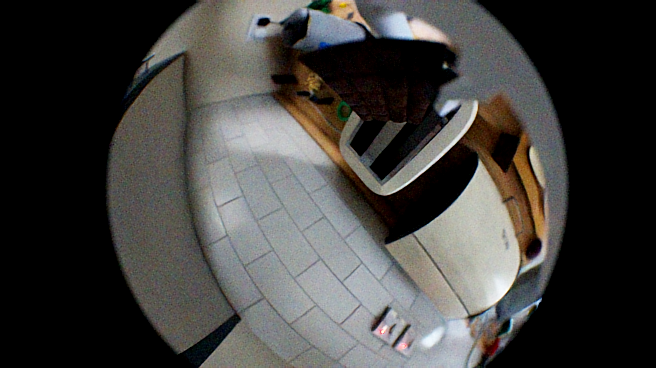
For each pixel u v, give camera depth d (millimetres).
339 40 232
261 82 565
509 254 128
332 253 323
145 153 62
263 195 336
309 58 50
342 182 466
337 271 301
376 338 215
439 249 211
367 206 449
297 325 196
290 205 352
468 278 171
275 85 639
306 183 409
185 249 130
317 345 176
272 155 418
